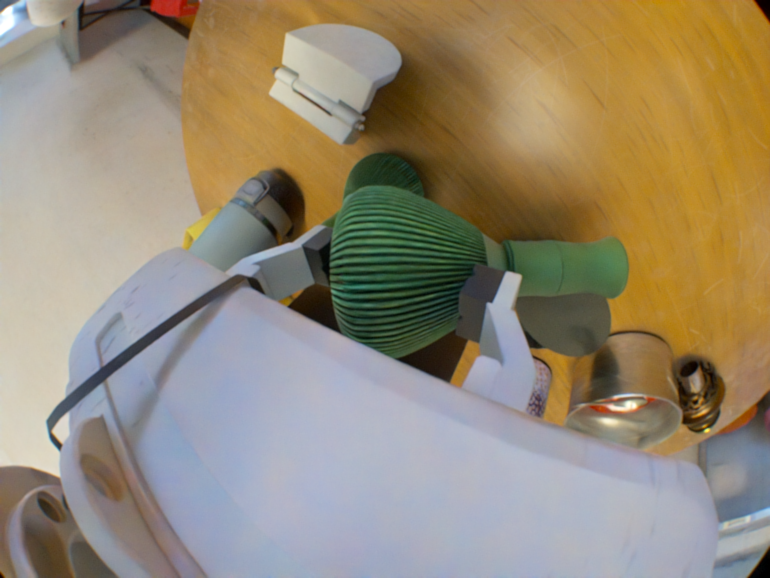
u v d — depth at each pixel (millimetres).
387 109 198
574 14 85
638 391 147
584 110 125
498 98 152
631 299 178
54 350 371
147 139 691
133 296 82
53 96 454
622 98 103
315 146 257
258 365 53
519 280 74
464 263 90
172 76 823
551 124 144
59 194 464
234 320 64
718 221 94
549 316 222
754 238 72
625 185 136
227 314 66
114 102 639
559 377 280
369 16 148
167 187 690
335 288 92
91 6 489
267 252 103
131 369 58
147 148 683
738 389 117
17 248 343
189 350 58
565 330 213
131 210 606
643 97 93
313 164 274
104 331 72
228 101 267
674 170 105
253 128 279
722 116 57
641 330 185
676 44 54
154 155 692
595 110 120
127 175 622
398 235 84
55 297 408
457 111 173
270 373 51
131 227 594
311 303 324
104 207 556
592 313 182
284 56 146
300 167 285
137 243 593
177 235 667
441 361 247
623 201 143
